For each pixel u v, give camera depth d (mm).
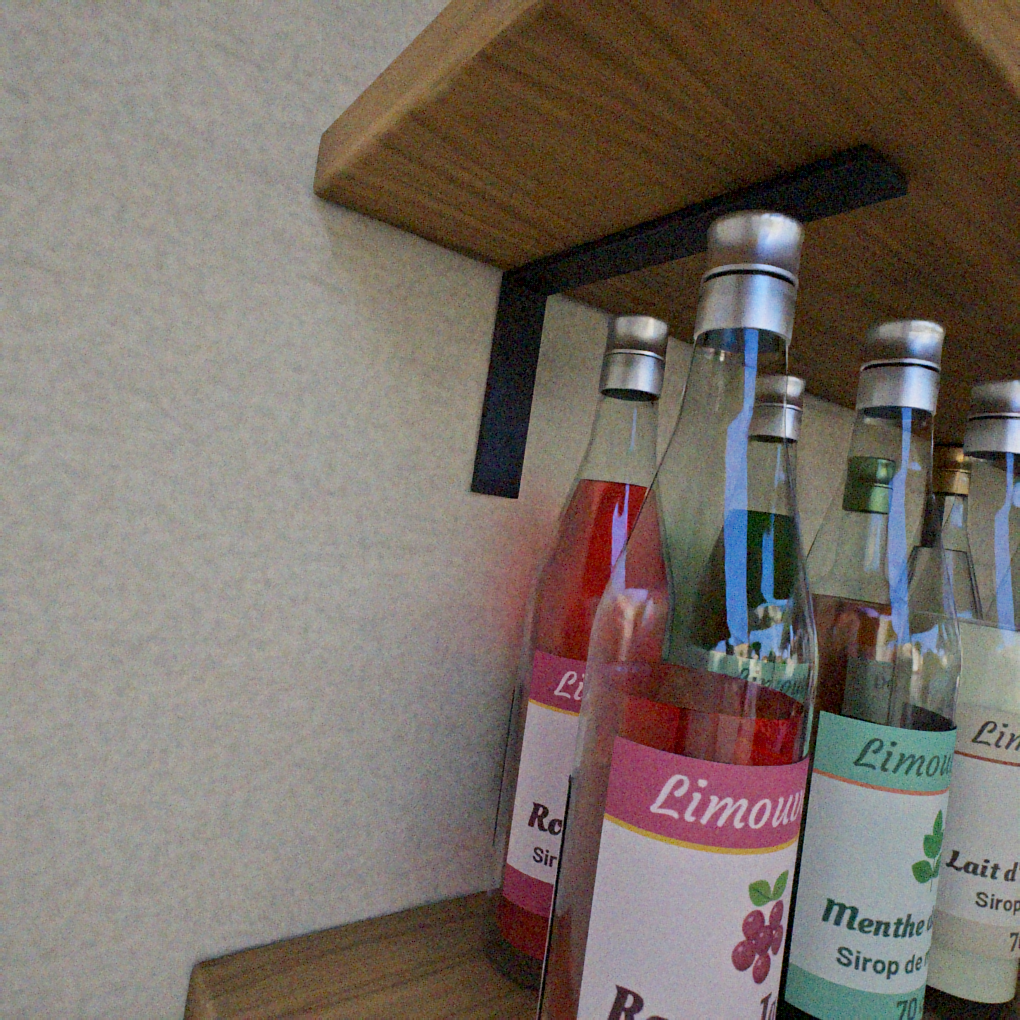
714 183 249
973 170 219
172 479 284
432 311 350
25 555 257
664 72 193
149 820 287
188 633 291
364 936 331
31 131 250
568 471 409
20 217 250
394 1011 285
